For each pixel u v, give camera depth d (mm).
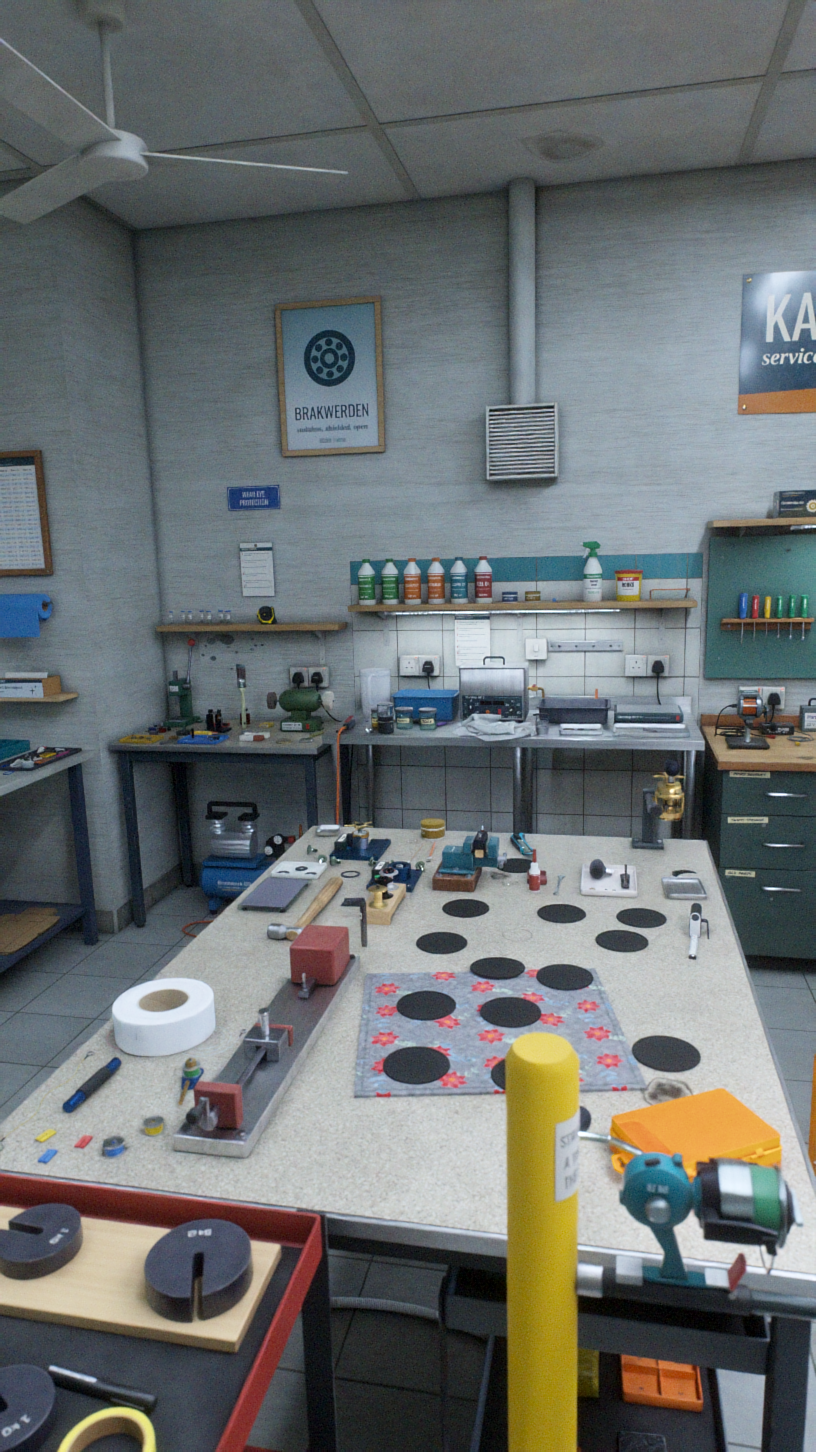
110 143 2291
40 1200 1111
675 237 3521
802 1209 1065
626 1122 1163
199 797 4388
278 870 2231
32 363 3499
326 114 2944
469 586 3934
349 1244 1118
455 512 3888
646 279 3569
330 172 2484
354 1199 1102
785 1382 1024
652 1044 1417
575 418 3719
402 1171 1149
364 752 4173
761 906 3309
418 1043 1435
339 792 3626
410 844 2408
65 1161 1185
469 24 2457
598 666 3885
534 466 3686
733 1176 739
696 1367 1608
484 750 4056
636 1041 1425
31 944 3422
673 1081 1323
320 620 4100
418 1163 1163
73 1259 1013
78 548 3603
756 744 3374
